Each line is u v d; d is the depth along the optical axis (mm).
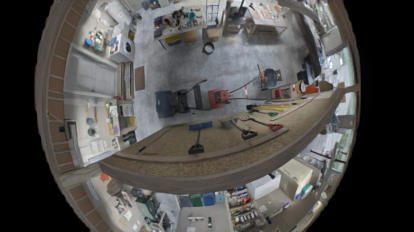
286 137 621
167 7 3469
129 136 3004
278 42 3015
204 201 2271
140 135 2990
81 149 979
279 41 3017
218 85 3000
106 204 862
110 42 2425
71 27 749
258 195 1732
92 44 1564
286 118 1026
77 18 874
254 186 1884
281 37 3028
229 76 3007
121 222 840
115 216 832
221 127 1680
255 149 683
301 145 462
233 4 2061
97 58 1953
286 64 2906
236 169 525
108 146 1956
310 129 475
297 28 3024
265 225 699
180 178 537
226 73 3022
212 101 2638
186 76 3091
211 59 3097
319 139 2285
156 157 830
